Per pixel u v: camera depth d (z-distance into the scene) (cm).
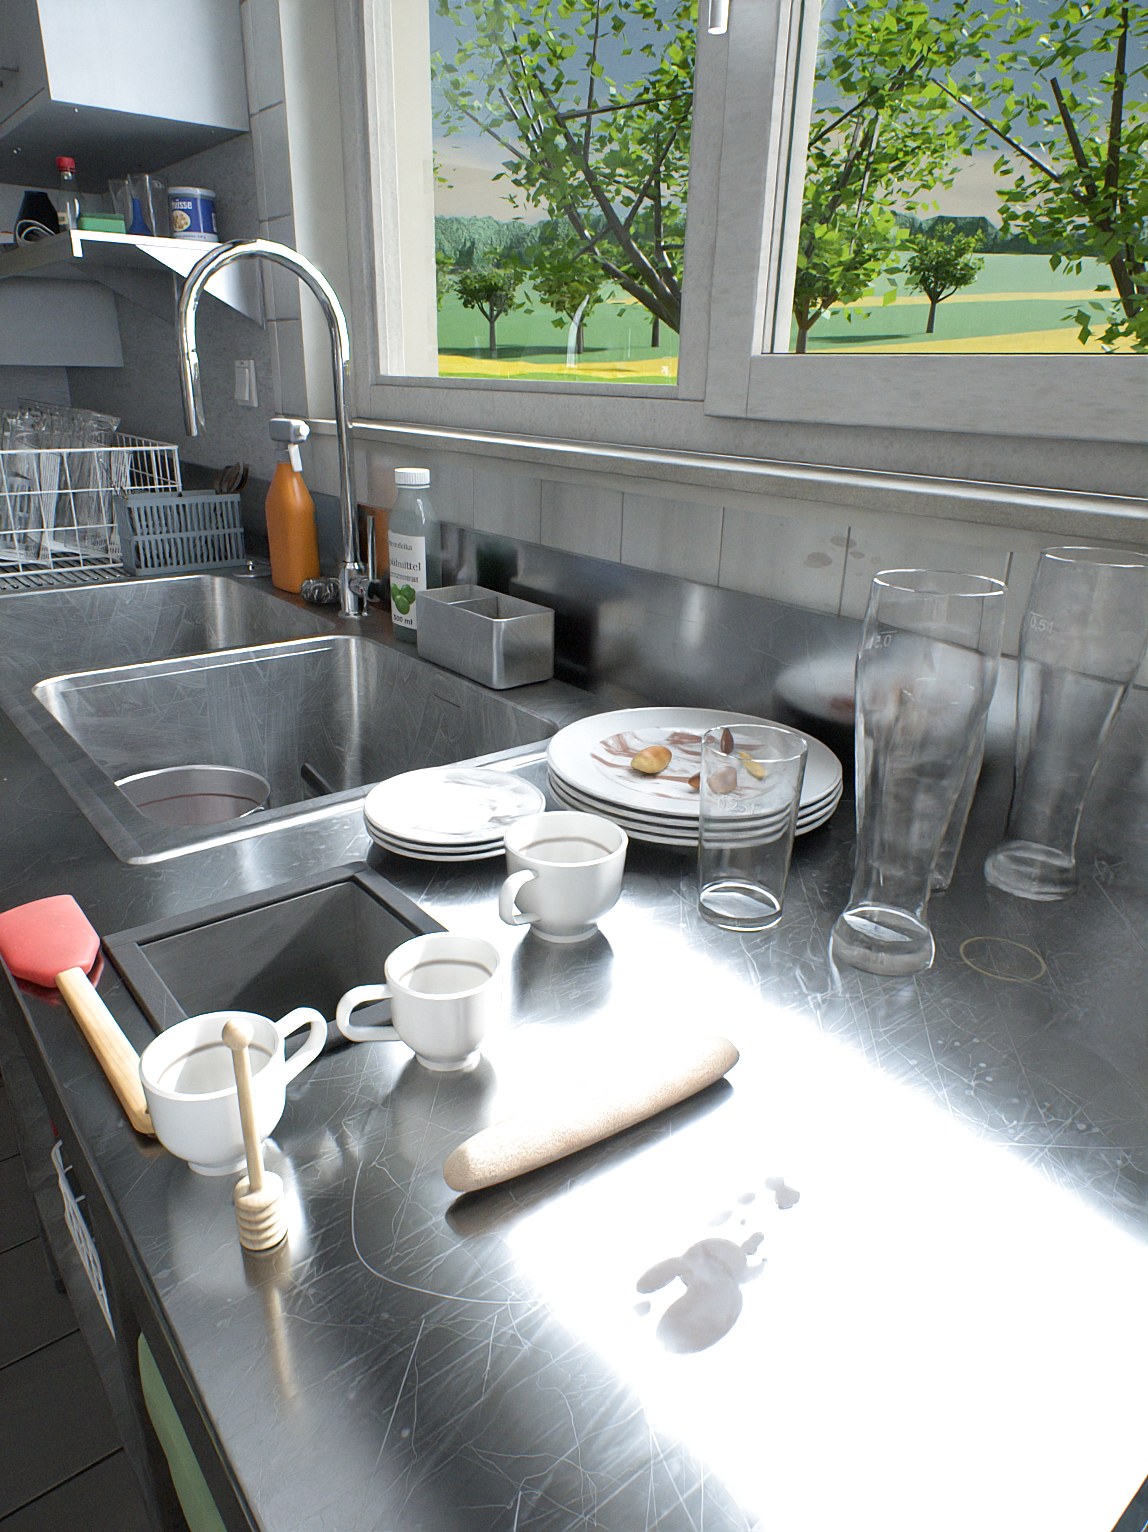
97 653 167.8
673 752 90.1
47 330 228.1
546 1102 47.1
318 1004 74.2
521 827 67.3
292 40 147.9
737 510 97.6
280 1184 42.3
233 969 68.7
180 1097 42.7
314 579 157.4
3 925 64.5
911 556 83.6
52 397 282.3
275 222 161.7
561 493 118.6
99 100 148.2
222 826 80.3
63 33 143.1
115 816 81.6
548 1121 46.1
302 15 147.7
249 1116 40.4
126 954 62.0
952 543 80.4
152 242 158.1
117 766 124.1
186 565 177.7
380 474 152.1
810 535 91.3
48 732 99.7
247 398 182.0
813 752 87.7
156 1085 43.4
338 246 161.1
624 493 109.9
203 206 166.0
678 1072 50.1
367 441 152.4
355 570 144.6
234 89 158.8
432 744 127.2
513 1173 45.0
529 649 116.0
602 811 78.8
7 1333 136.1
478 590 129.3
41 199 195.6
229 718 131.5
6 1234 151.5
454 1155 44.9
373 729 139.8
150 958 64.6
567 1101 47.1
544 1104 46.9
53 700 116.8
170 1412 70.8
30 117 155.5
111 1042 53.1
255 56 155.1
